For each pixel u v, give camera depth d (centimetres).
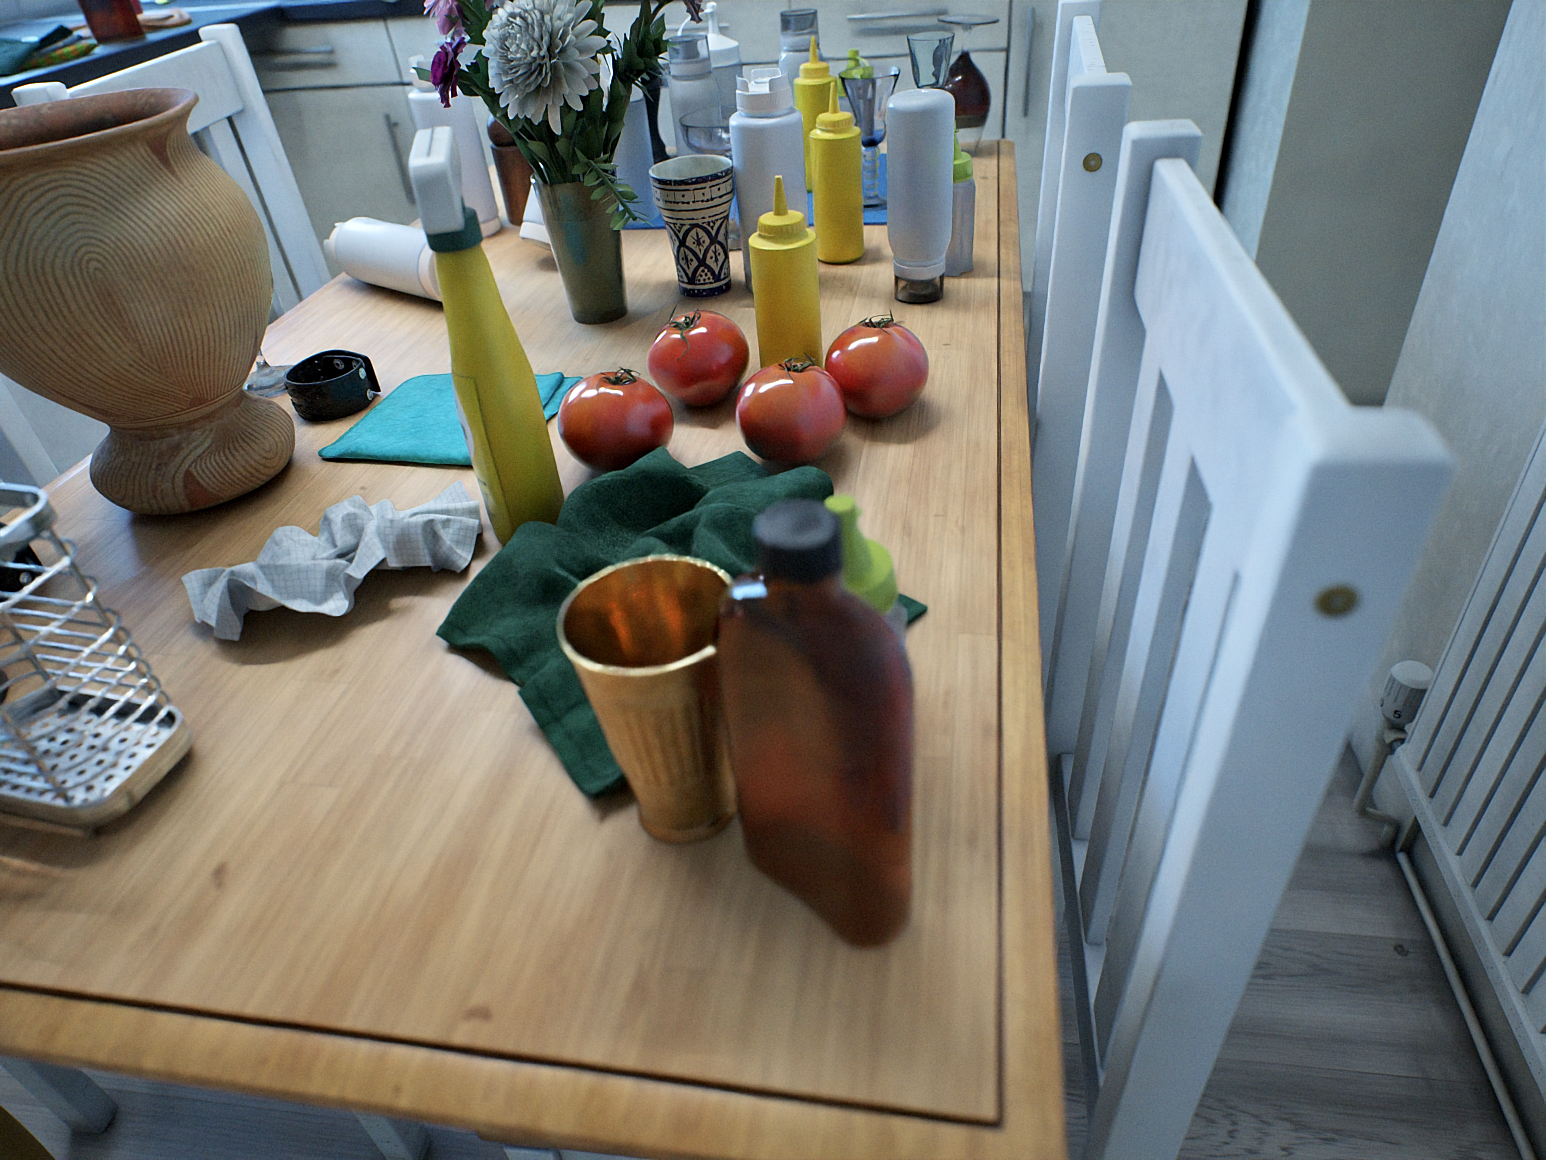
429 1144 112.7
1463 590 118.0
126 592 73.1
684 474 72.0
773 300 83.3
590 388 76.7
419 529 69.1
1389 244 206.2
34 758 50.3
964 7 220.0
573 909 48.5
